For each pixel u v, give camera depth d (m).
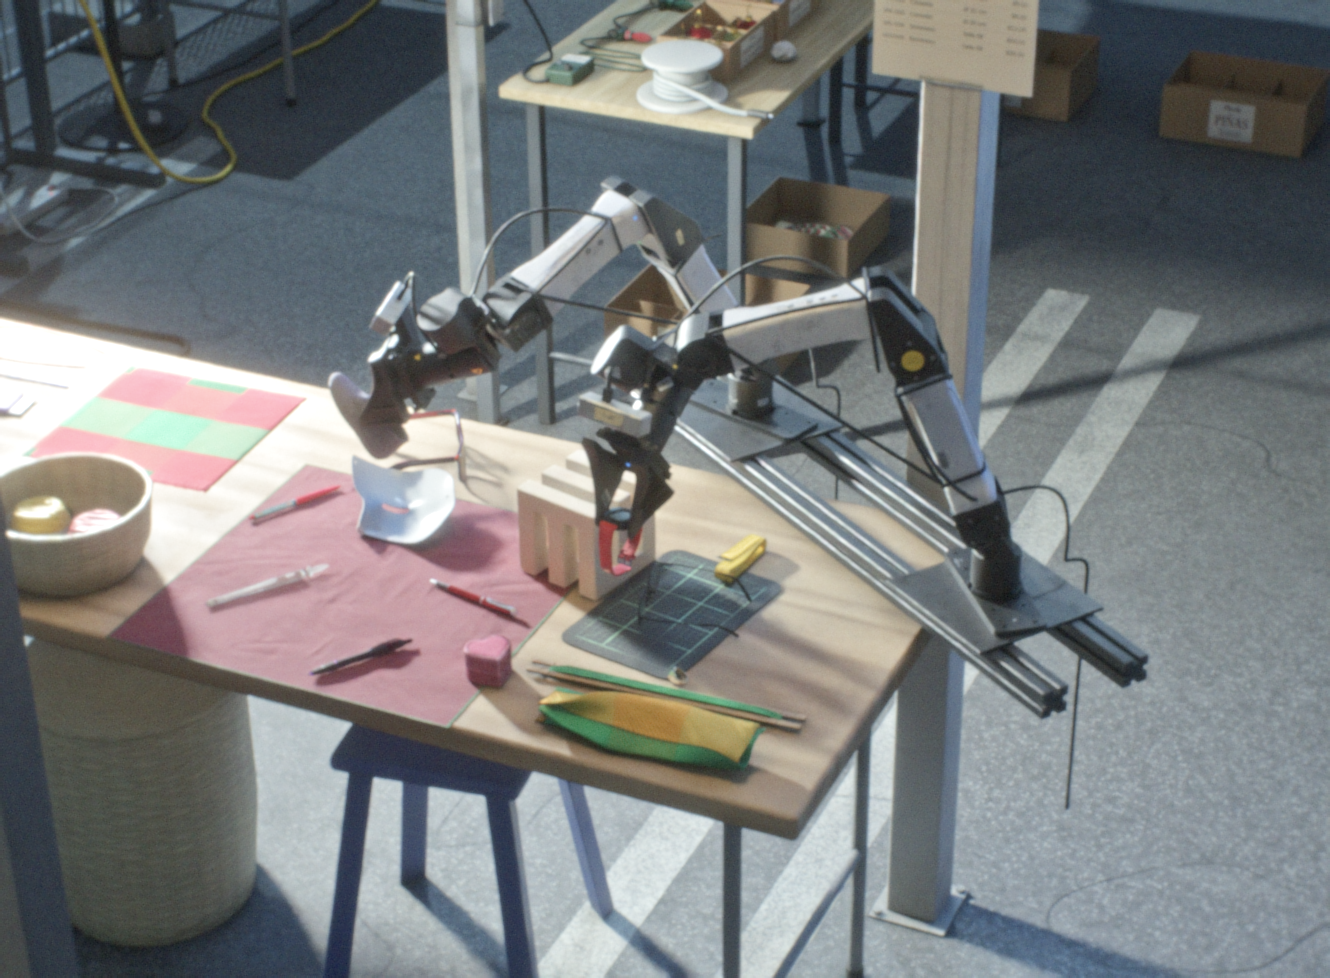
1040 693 3.165
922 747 3.845
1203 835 4.189
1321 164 6.510
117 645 3.362
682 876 4.110
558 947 3.965
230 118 6.833
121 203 6.367
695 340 3.143
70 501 3.586
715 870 4.123
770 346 3.152
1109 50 7.202
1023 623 3.266
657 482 3.199
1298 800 4.266
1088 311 5.814
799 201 6.238
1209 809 4.247
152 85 7.039
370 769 3.627
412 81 7.048
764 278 5.658
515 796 3.580
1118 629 4.707
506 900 3.680
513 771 3.603
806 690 3.242
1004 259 6.051
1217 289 5.904
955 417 3.191
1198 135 6.629
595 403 3.118
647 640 3.338
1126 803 4.263
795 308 3.097
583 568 3.407
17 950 1.469
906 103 6.881
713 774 3.094
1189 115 6.614
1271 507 5.072
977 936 3.979
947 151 3.369
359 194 6.403
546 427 5.375
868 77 7.044
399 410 3.401
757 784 3.076
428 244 6.149
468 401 5.476
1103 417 5.390
